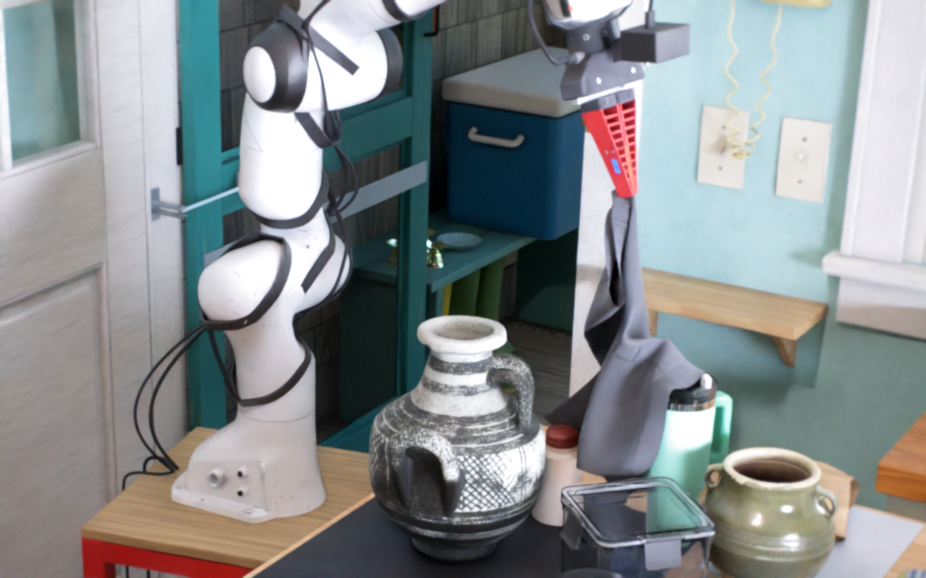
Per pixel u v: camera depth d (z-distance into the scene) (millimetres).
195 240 3299
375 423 1911
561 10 1816
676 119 2528
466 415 1857
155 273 3272
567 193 4617
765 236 2510
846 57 2368
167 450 3423
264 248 2361
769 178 2480
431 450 1796
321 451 2688
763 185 2488
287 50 2137
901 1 2288
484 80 4602
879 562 1963
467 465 1832
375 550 1959
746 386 2600
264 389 2417
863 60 2331
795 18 2389
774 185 2479
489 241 4597
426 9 2087
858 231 2415
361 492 2555
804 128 2424
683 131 2528
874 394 2495
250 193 2321
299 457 2466
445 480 1817
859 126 2361
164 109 3192
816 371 2532
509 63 4817
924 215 2379
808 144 2428
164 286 3304
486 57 4960
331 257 2413
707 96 2492
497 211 4659
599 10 1781
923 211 2378
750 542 1822
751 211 2510
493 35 4967
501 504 1858
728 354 2599
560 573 1917
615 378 1943
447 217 4757
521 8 5075
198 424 3442
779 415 2585
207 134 3259
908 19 2290
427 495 1849
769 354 2564
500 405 1880
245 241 2404
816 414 2553
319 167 2333
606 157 1881
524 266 5301
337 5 2099
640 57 1800
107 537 2422
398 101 3862
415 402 1887
